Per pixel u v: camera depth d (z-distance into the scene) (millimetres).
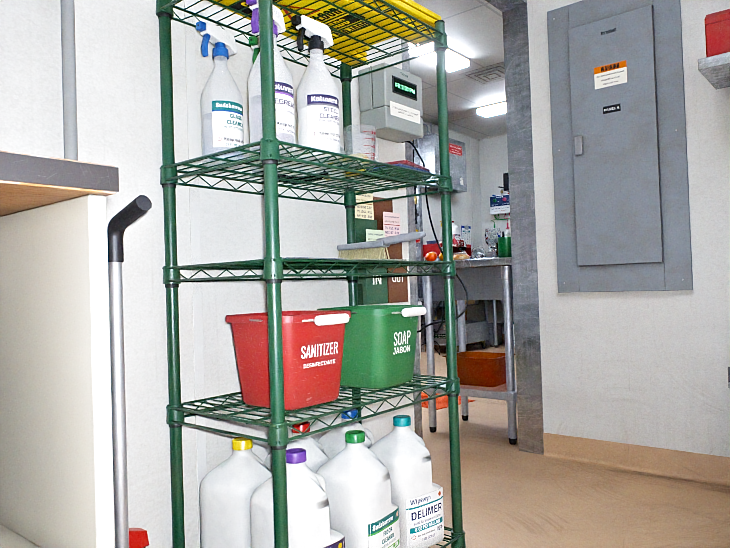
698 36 2356
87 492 632
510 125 2856
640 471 2479
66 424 661
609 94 2529
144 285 1285
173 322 1276
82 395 637
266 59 1082
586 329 2636
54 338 679
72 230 650
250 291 1502
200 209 1399
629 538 1847
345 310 1316
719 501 2123
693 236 2370
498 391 2991
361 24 1463
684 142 2365
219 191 1442
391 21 1453
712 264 2329
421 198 7127
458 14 4381
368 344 1390
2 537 734
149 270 1295
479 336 7056
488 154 8138
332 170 1387
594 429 2617
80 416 641
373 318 1377
